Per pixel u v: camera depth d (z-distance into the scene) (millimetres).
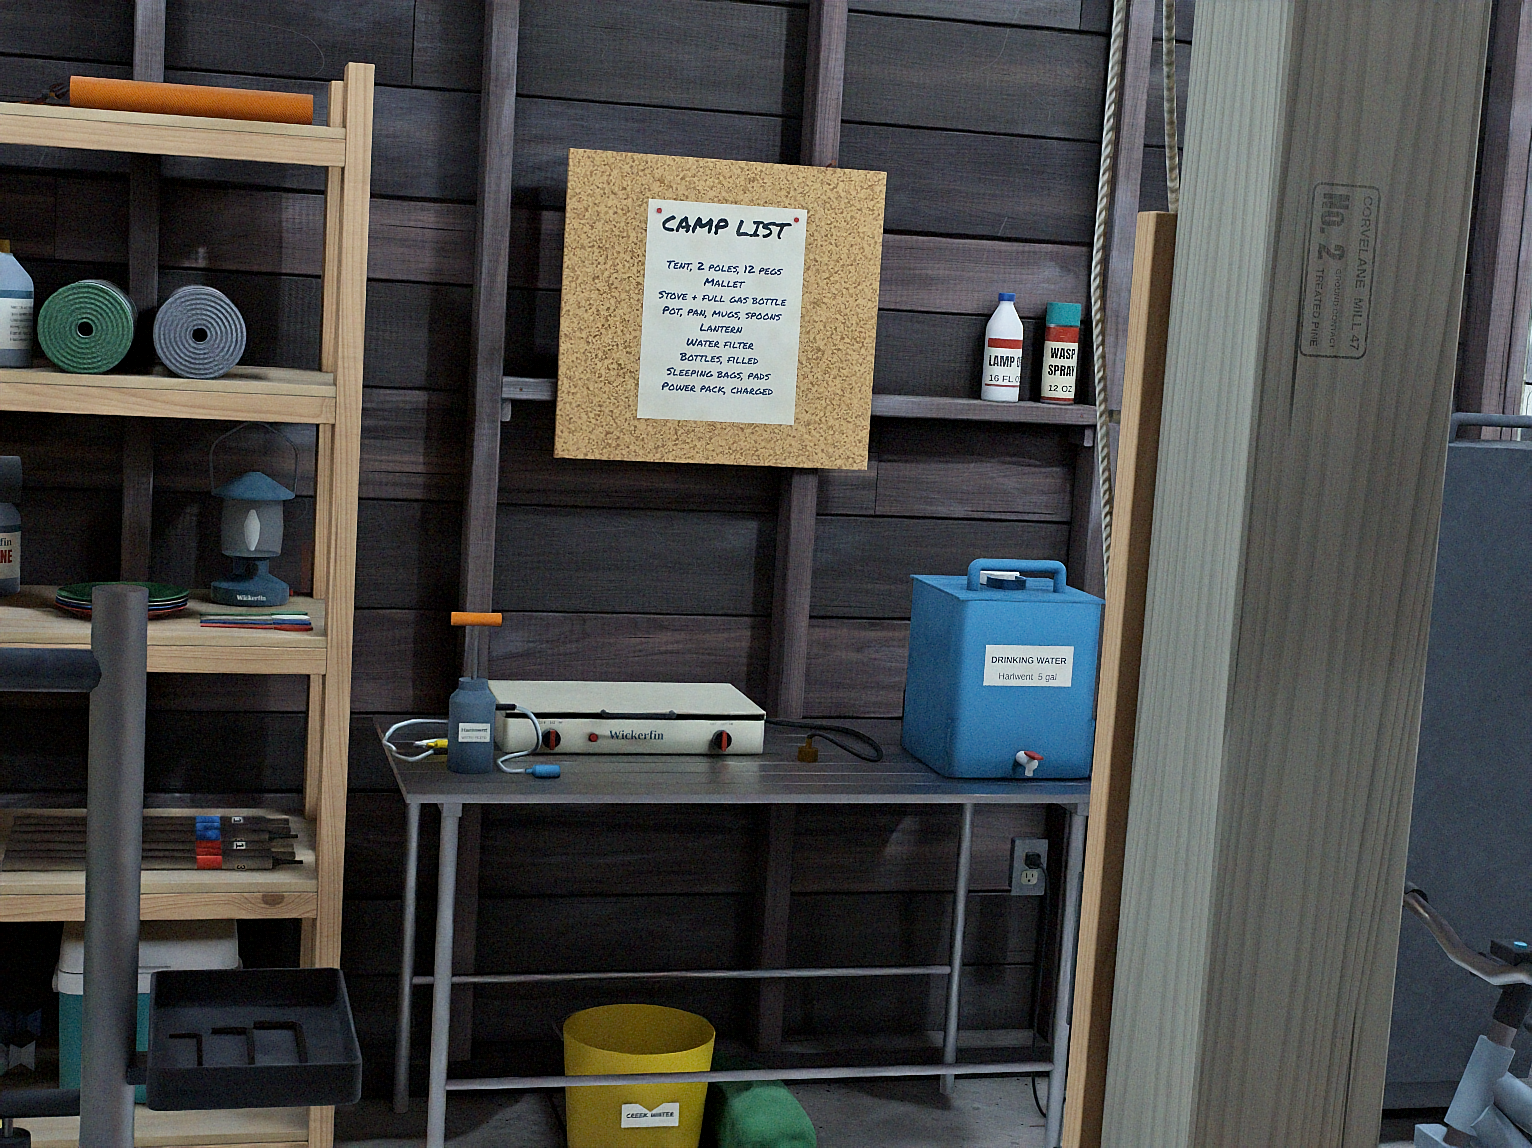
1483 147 4645
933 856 4551
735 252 4164
